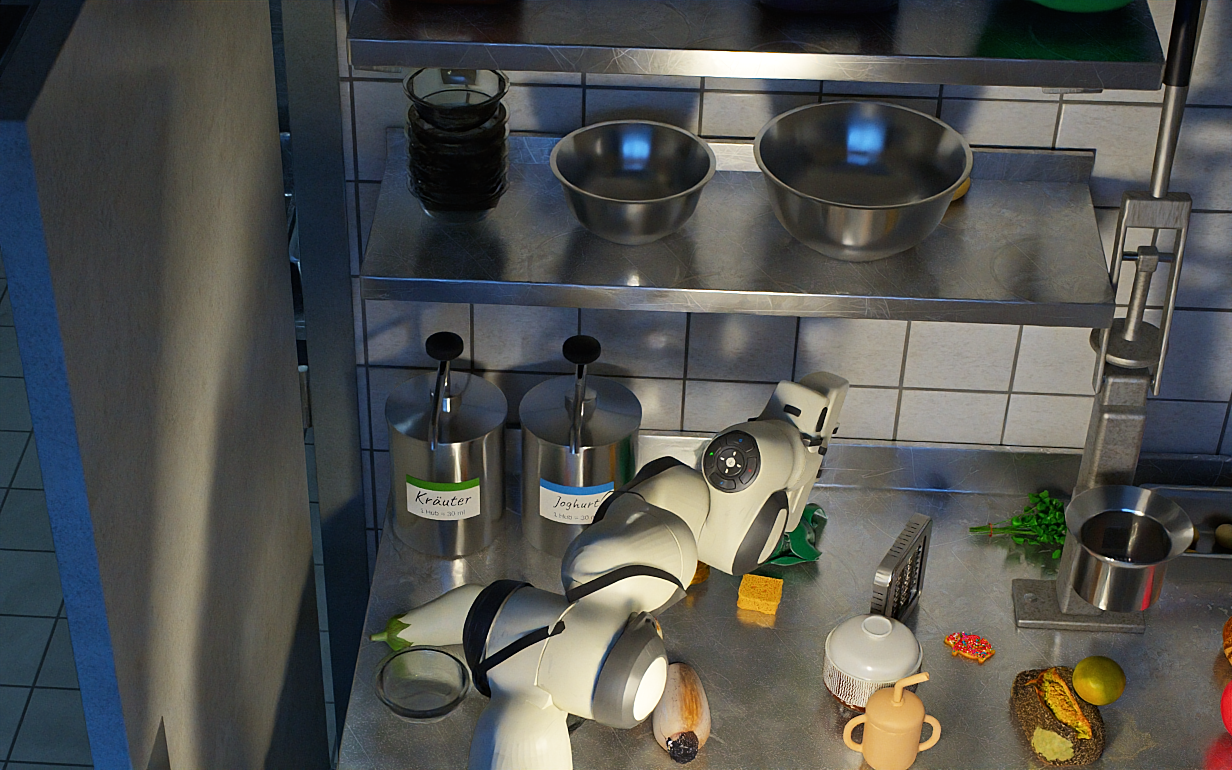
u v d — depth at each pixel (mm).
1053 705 2818
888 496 3221
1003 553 3121
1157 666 2941
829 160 2837
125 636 2165
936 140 2772
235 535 2713
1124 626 2984
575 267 2742
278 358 2959
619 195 2850
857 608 3036
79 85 1899
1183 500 3130
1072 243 2770
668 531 2337
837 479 3228
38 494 4698
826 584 3075
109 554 2085
